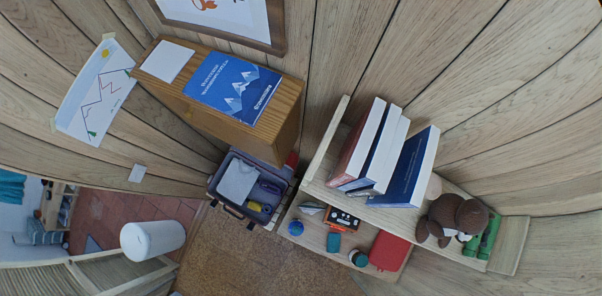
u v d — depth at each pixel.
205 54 0.468
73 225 1.739
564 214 0.197
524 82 0.139
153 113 0.724
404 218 0.479
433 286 0.652
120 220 1.776
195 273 1.670
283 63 0.418
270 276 1.668
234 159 1.382
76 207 1.792
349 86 0.386
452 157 0.395
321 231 0.990
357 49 0.286
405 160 0.364
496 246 0.426
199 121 0.659
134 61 0.520
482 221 0.294
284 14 0.283
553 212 0.237
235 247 1.726
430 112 0.319
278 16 0.270
